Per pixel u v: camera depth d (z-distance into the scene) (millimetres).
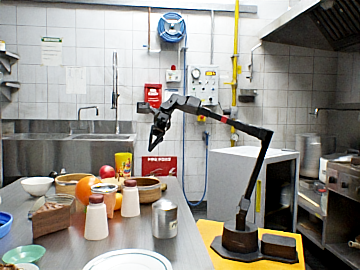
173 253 684
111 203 888
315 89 3425
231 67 3299
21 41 3044
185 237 772
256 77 3339
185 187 3344
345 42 3134
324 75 3424
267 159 1802
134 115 3223
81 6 3081
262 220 1810
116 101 3086
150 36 3180
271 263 952
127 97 3201
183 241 748
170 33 3037
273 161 1852
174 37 3052
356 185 1755
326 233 2078
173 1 3130
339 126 3202
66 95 3131
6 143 2434
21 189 1199
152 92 3155
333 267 2159
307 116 3438
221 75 3294
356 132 2940
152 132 974
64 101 3133
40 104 3109
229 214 1979
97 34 3119
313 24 3321
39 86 3095
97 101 3170
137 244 727
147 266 615
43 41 3065
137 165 3267
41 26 3054
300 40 3318
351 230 2097
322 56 3404
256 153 1977
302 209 2764
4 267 383
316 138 2948
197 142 3320
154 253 649
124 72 3178
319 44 3345
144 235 780
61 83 3116
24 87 3080
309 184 2756
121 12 3129
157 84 3145
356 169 1761
